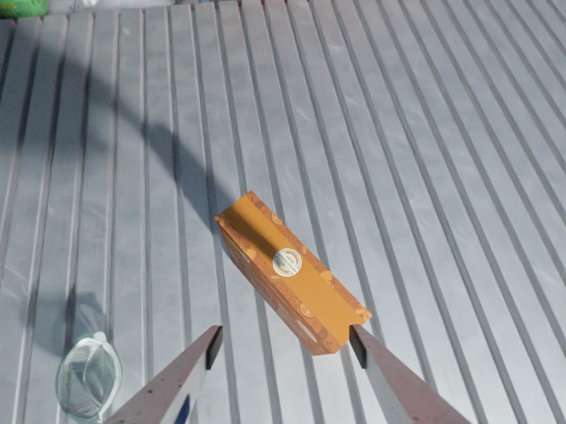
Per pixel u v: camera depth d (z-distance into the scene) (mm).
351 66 502
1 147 420
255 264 243
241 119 453
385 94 483
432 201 428
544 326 359
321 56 508
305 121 457
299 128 451
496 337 352
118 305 349
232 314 350
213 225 402
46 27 509
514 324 358
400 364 137
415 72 503
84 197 397
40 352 328
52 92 459
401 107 475
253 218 257
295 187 415
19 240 372
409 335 349
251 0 554
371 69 502
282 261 244
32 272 360
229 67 491
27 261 363
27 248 369
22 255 366
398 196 416
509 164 444
